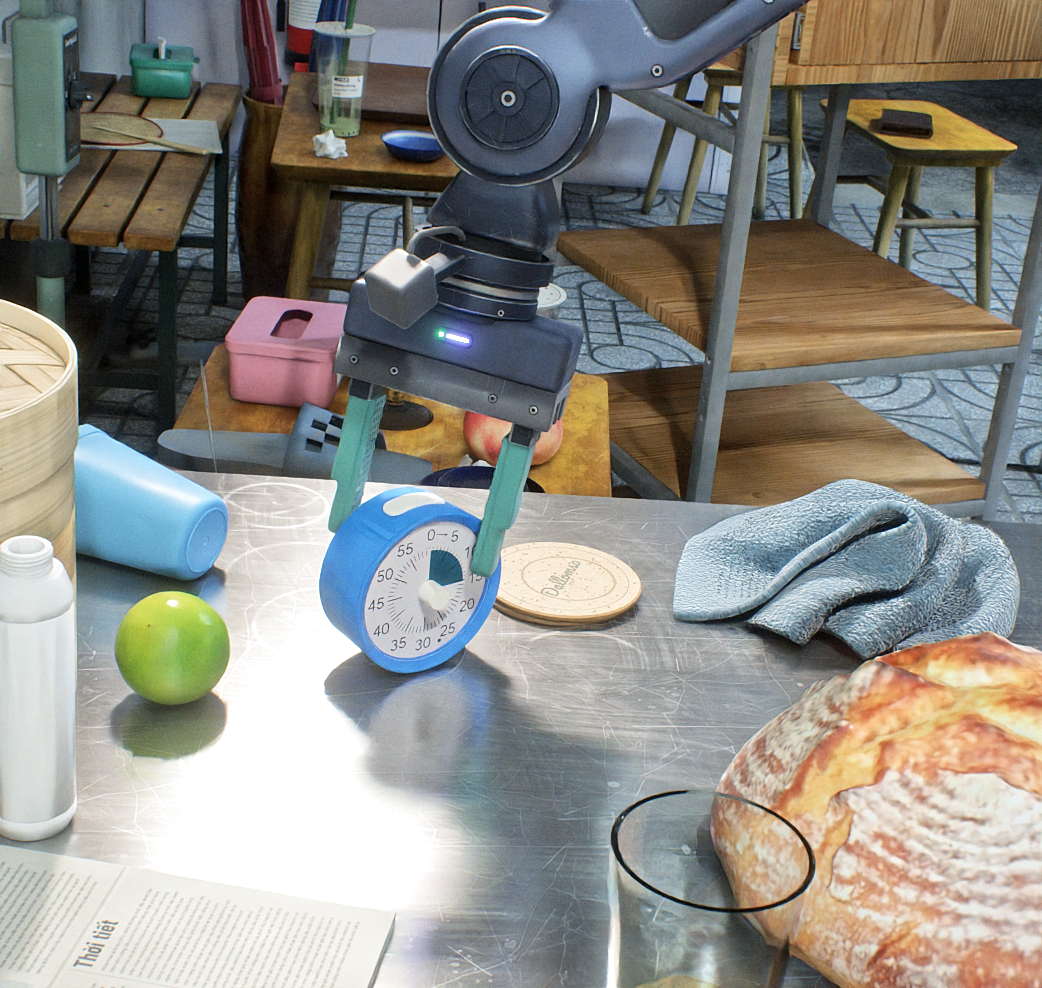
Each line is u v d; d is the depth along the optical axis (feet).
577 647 3.280
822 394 9.028
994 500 8.225
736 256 7.108
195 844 2.666
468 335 2.944
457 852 2.699
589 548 3.588
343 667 3.150
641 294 7.918
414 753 2.927
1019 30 7.218
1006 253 14.535
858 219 15.092
